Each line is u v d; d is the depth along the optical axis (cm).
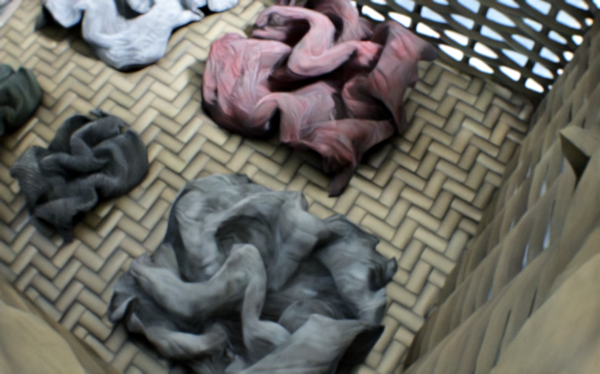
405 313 37.4
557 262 13.1
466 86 46.5
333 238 37.9
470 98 45.9
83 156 39.3
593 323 11.0
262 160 42.5
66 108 44.2
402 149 43.3
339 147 39.7
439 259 39.3
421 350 31.7
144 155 40.9
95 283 37.6
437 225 40.5
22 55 46.8
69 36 47.9
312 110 43.4
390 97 40.3
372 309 34.4
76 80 45.5
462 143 43.8
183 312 33.4
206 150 42.7
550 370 10.7
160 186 41.2
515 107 45.7
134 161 40.5
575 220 13.2
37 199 38.0
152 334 32.9
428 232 40.2
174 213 37.8
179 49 47.3
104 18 45.5
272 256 38.2
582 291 11.2
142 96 44.9
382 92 40.9
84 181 38.8
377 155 43.0
